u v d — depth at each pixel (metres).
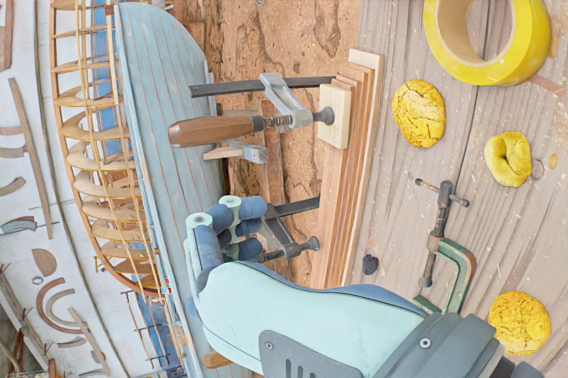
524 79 0.227
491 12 0.244
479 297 0.320
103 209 4.704
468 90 0.294
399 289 0.442
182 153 2.268
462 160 0.326
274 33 2.281
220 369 2.423
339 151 0.440
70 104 3.450
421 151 0.370
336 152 0.446
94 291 8.394
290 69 2.189
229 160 3.680
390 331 0.100
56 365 8.636
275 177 2.412
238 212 0.184
